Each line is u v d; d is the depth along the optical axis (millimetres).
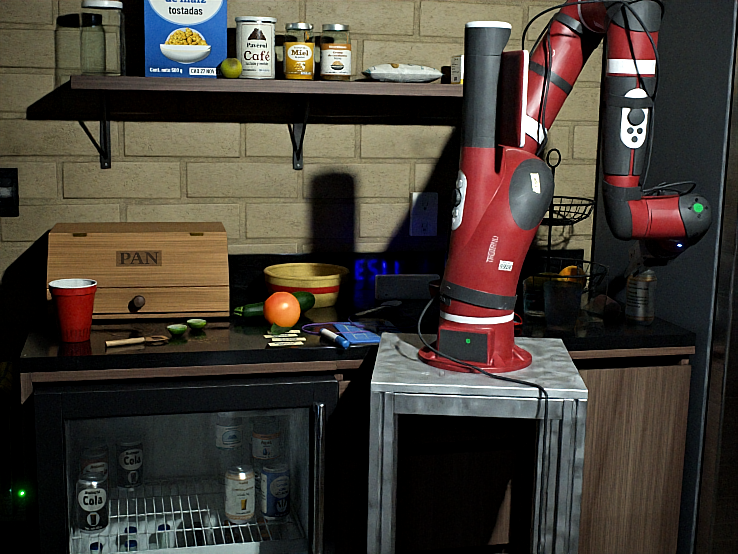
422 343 2026
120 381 2043
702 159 2303
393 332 2239
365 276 2727
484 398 1739
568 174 2835
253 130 2616
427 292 2619
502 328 1852
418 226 2735
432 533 2240
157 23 2373
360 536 2202
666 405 2320
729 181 2201
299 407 2076
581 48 2029
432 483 2219
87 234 2319
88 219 2559
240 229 2655
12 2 2431
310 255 2682
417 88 2448
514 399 1736
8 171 2486
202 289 2313
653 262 2142
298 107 2625
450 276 1858
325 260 2694
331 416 2091
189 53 2398
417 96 2701
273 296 2186
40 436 1962
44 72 2478
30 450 2007
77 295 2071
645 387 2299
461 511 2247
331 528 2134
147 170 2572
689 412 2377
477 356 1835
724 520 2303
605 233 2776
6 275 2537
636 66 1873
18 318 2561
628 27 1859
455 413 1747
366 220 2725
